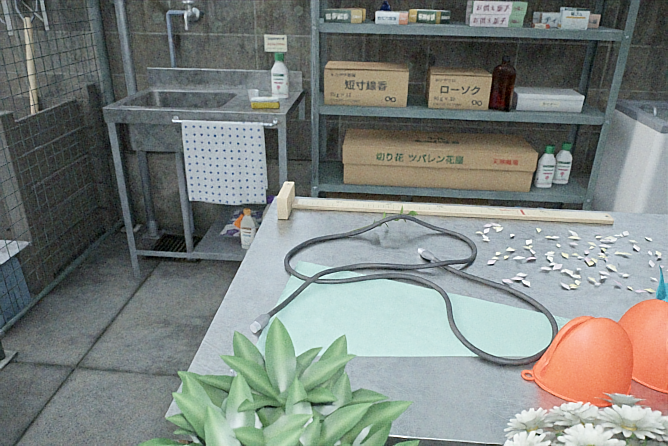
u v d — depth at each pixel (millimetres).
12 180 1982
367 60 2369
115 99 2557
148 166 2585
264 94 2262
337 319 673
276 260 814
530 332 653
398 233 908
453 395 550
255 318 672
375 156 2145
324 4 2188
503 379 574
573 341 536
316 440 338
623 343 532
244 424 340
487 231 914
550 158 2154
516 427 417
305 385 378
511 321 674
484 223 952
